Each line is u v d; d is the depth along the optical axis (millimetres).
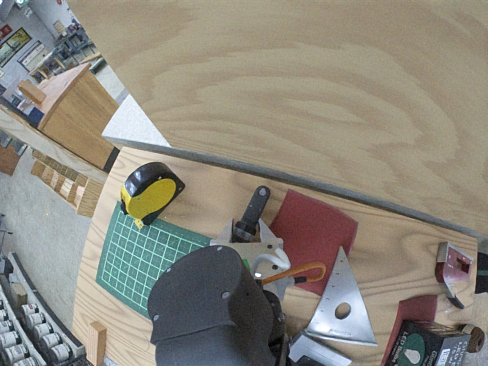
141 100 220
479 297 681
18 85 580
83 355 708
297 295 265
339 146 211
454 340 98
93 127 974
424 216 305
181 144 347
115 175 360
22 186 1489
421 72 74
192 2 80
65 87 623
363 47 84
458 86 61
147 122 409
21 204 1367
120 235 308
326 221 304
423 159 157
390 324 220
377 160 204
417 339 154
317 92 144
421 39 54
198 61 141
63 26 2437
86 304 252
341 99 141
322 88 138
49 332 660
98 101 933
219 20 96
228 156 345
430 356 108
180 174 350
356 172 254
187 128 278
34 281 983
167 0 77
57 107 617
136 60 143
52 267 1068
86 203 1060
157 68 155
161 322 52
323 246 290
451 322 180
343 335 218
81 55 3188
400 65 81
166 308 60
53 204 1326
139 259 291
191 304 59
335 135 194
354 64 101
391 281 253
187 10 87
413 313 217
